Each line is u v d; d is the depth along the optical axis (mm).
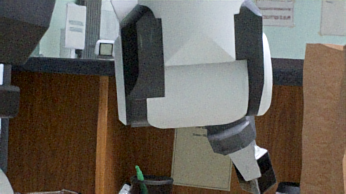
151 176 1635
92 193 1712
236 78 697
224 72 696
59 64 1529
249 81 698
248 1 675
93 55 3783
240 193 1638
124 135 1656
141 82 671
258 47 670
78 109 1714
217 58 663
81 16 3418
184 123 739
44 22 720
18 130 1748
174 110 706
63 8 3513
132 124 735
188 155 1660
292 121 1609
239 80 697
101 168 1547
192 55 658
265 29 6386
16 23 678
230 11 655
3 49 688
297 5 6320
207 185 1653
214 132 1002
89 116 1708
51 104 1728
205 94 699
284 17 6346
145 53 664
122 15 944
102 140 1545
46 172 1735
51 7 724
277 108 1615
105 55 1618
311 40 6304
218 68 696
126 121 714
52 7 726
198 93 698
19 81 1743
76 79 1713
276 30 6366
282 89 1612
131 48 667
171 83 693
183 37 651
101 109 1544
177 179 1667
